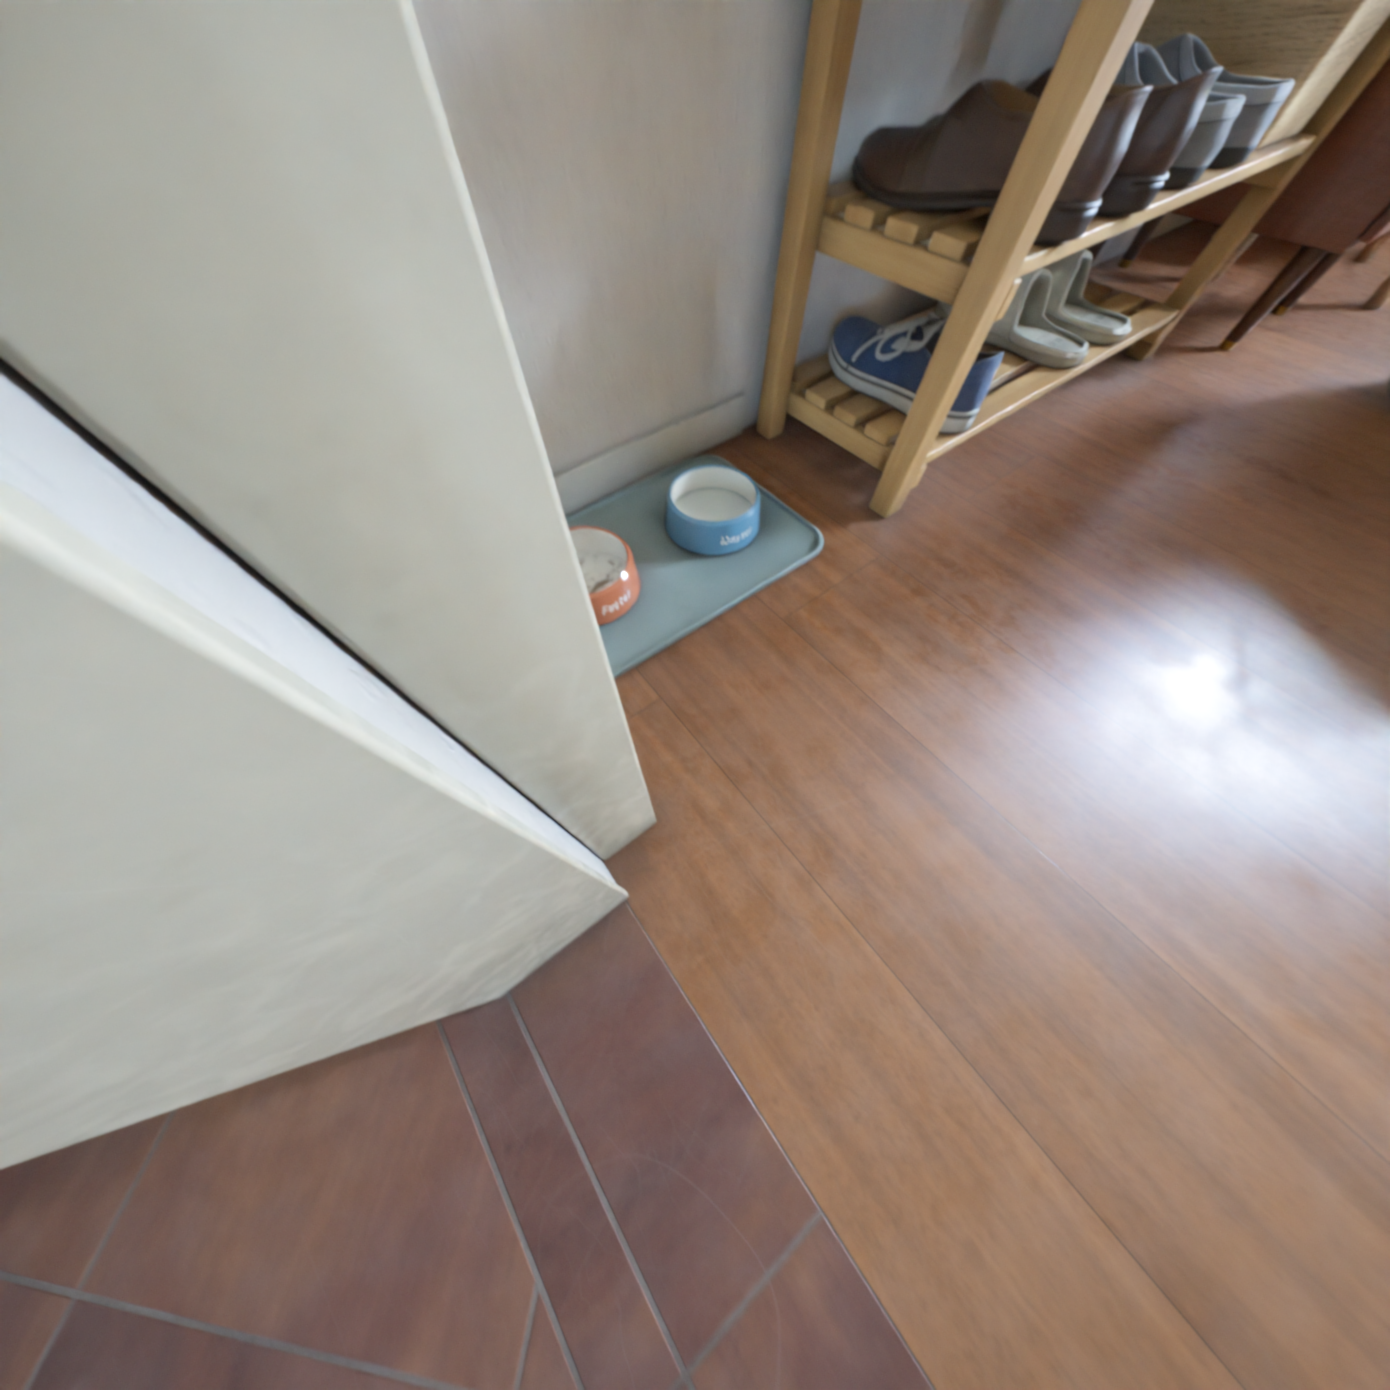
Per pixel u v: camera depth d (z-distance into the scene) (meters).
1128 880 0.379
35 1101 0.085
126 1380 0.256
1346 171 0.637
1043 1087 0.314
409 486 0.082
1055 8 0.533
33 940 0.060
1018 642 0.502
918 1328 0.261
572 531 0.532
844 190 0.490
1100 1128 0.303
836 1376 0.253
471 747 0.152
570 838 0.278
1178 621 0.514
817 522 0.604
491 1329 0.263
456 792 0.099
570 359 0.485
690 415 0.632
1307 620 0.512
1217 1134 0.301
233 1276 0.275
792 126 0.455
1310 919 0.363
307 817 0.075
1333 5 0.460
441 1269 0.275
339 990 0.138
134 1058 0.095
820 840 0.399
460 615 0.110
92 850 0.056
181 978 0.085
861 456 0.617
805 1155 0.298
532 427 0.088
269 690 0.055
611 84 0.358
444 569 0.098
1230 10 0.503
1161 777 0.423
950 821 0.405
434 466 0.082
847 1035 0.330
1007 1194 0.288
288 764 0.065
